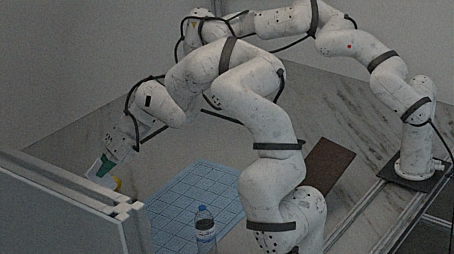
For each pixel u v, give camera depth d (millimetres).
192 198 1884
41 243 908
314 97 2433
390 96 1753
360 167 2043
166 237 1736
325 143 1888
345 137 2195
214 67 1353
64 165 2018
